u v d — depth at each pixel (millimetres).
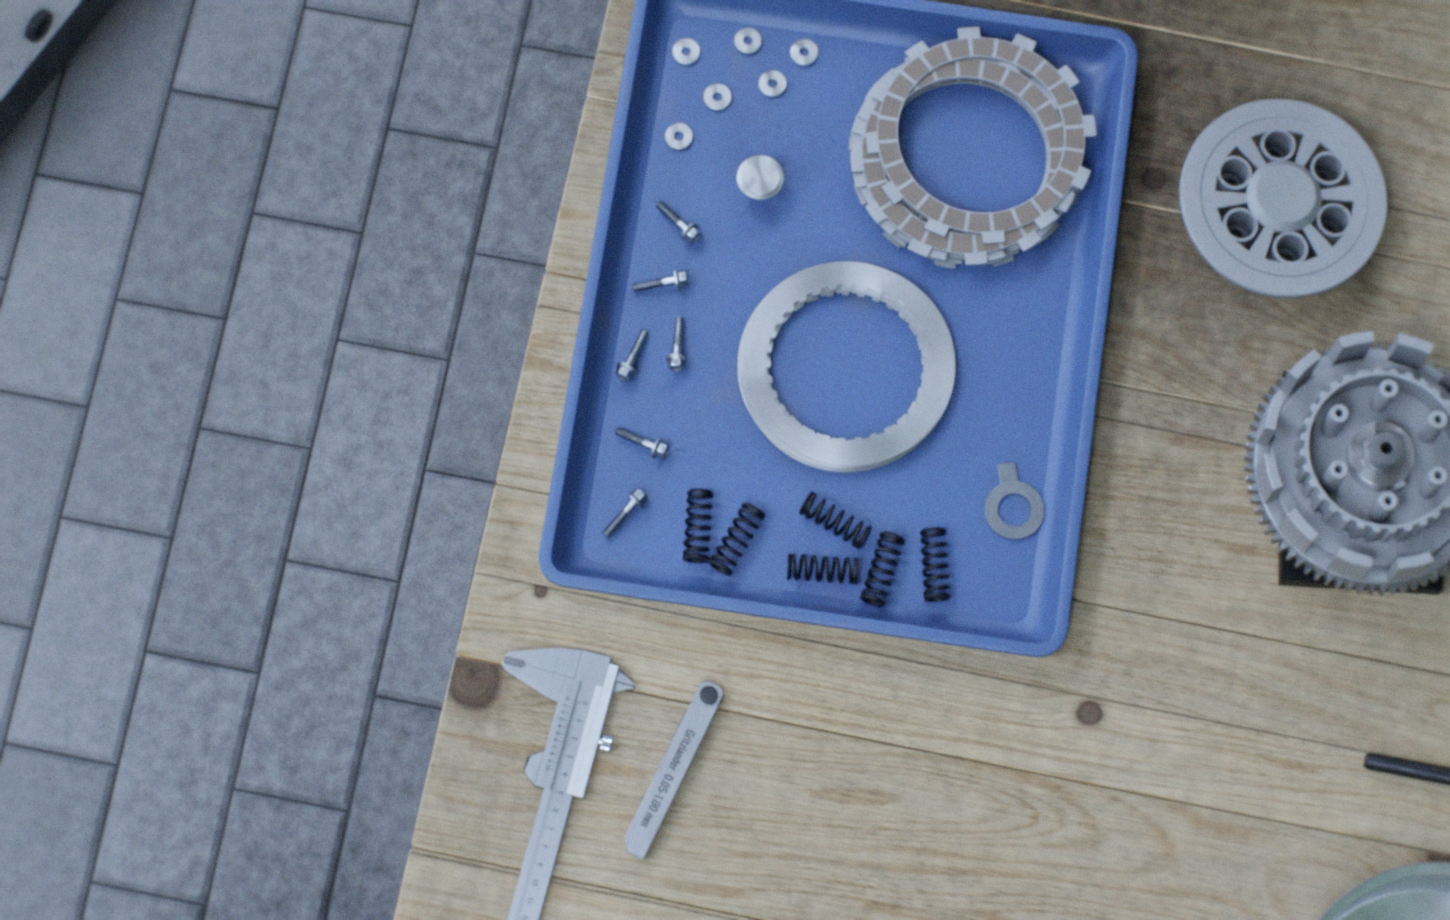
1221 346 1719
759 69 1759
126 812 2549
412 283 2678
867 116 1737
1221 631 1674
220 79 2729
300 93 2726
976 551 1682
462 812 1644
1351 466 1637
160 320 2666
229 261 2681
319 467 2631
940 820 1644
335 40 2740
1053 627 1651
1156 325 1722
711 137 1748
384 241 2689
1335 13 1775
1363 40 1771
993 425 1702
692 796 1647
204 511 2620
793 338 1715
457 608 2598
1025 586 1677
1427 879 1606
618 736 1656
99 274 2678
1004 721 1659
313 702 2576
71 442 2637
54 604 2597
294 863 2537
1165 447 1702
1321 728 1659
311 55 2736
